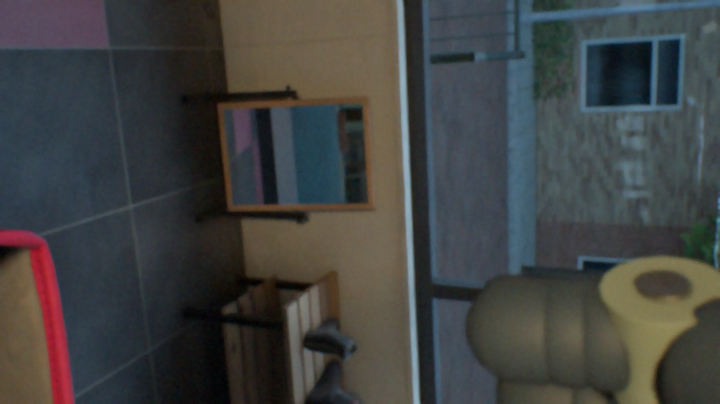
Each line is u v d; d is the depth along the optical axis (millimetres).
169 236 2166
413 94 2197
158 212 2111
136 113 2005
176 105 2181
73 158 1781
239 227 2558
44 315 275
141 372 2058
